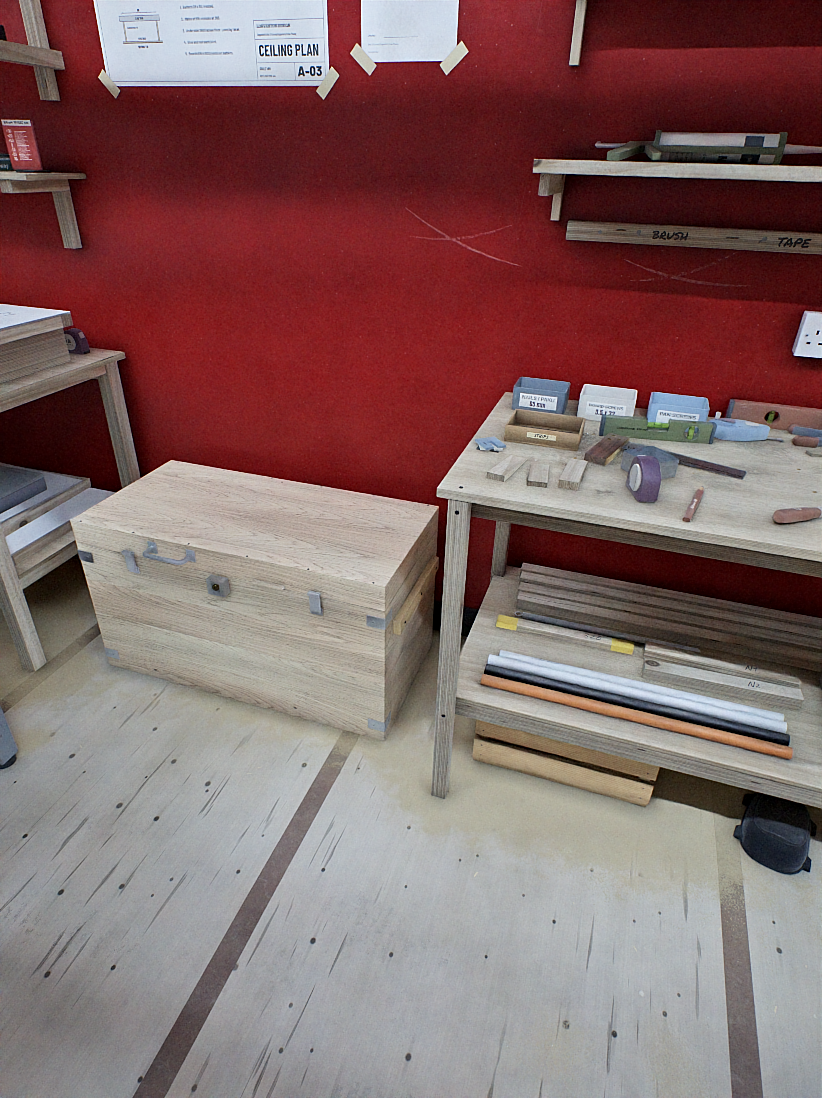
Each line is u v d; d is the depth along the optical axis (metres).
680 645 1.562
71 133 1.702
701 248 1.380
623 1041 1.128
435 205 1.505
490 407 1.695
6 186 1.621
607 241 1.403
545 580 1.763
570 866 1.406
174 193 1.690
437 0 1.320
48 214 1.837
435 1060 1.098
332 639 1.579
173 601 1.697
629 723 1.360
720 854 1.439
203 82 1.537
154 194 1.709
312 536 1.633
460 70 1.365
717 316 1.431
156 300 1.858
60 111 1.683
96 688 1.836
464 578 1.251
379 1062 1.093
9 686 1.835
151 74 1.566
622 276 1.453
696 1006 1.178
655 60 1.257
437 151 1.451
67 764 1.607
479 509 1.184
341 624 1.546
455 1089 1.064
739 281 1.387
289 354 1.806
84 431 2.184
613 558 1.788
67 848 1.414
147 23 1.514
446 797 1.551
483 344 1.623
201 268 1.767
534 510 1.111
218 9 1.454
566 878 1.382
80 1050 1.098
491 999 1.180
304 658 1.642
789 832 1.412
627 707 1.387
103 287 1.893
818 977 1.225
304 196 1.589
